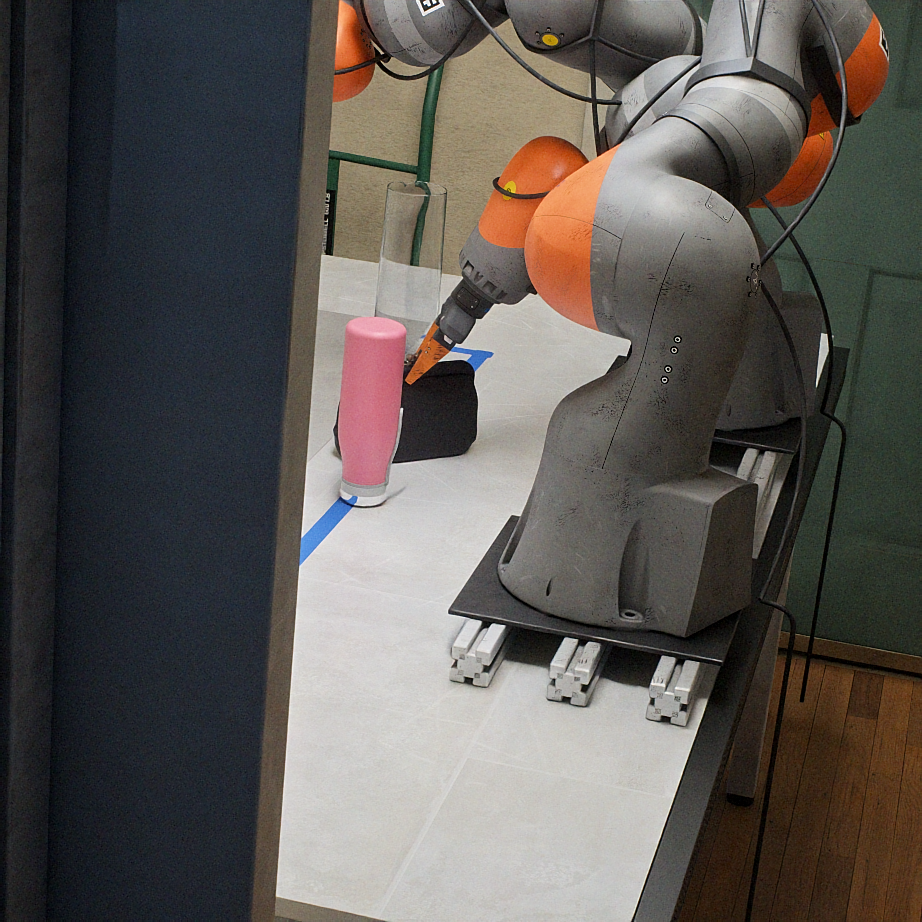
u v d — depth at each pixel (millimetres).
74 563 848
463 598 2260
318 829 1887
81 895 898
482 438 2861
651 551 2214
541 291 2213
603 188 2169
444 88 4105
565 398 2271
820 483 4171
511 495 2677
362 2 2772
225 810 867
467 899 1803
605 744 2084
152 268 800
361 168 4195
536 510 2267
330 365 3086
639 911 1816
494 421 2928
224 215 787
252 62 766
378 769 1997
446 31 2582
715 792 2090
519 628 2301
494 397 3022
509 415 2957
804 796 3759
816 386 3212
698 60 2446
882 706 4119
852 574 4213
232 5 761
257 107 770
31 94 748
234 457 817
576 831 1924
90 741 872
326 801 1934
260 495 819
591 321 2194
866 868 3549
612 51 2517
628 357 2334
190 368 809
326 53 780
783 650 4295
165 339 808
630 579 2231
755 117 2262
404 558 2463
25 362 781
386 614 2317
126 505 834
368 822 1906
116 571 845
